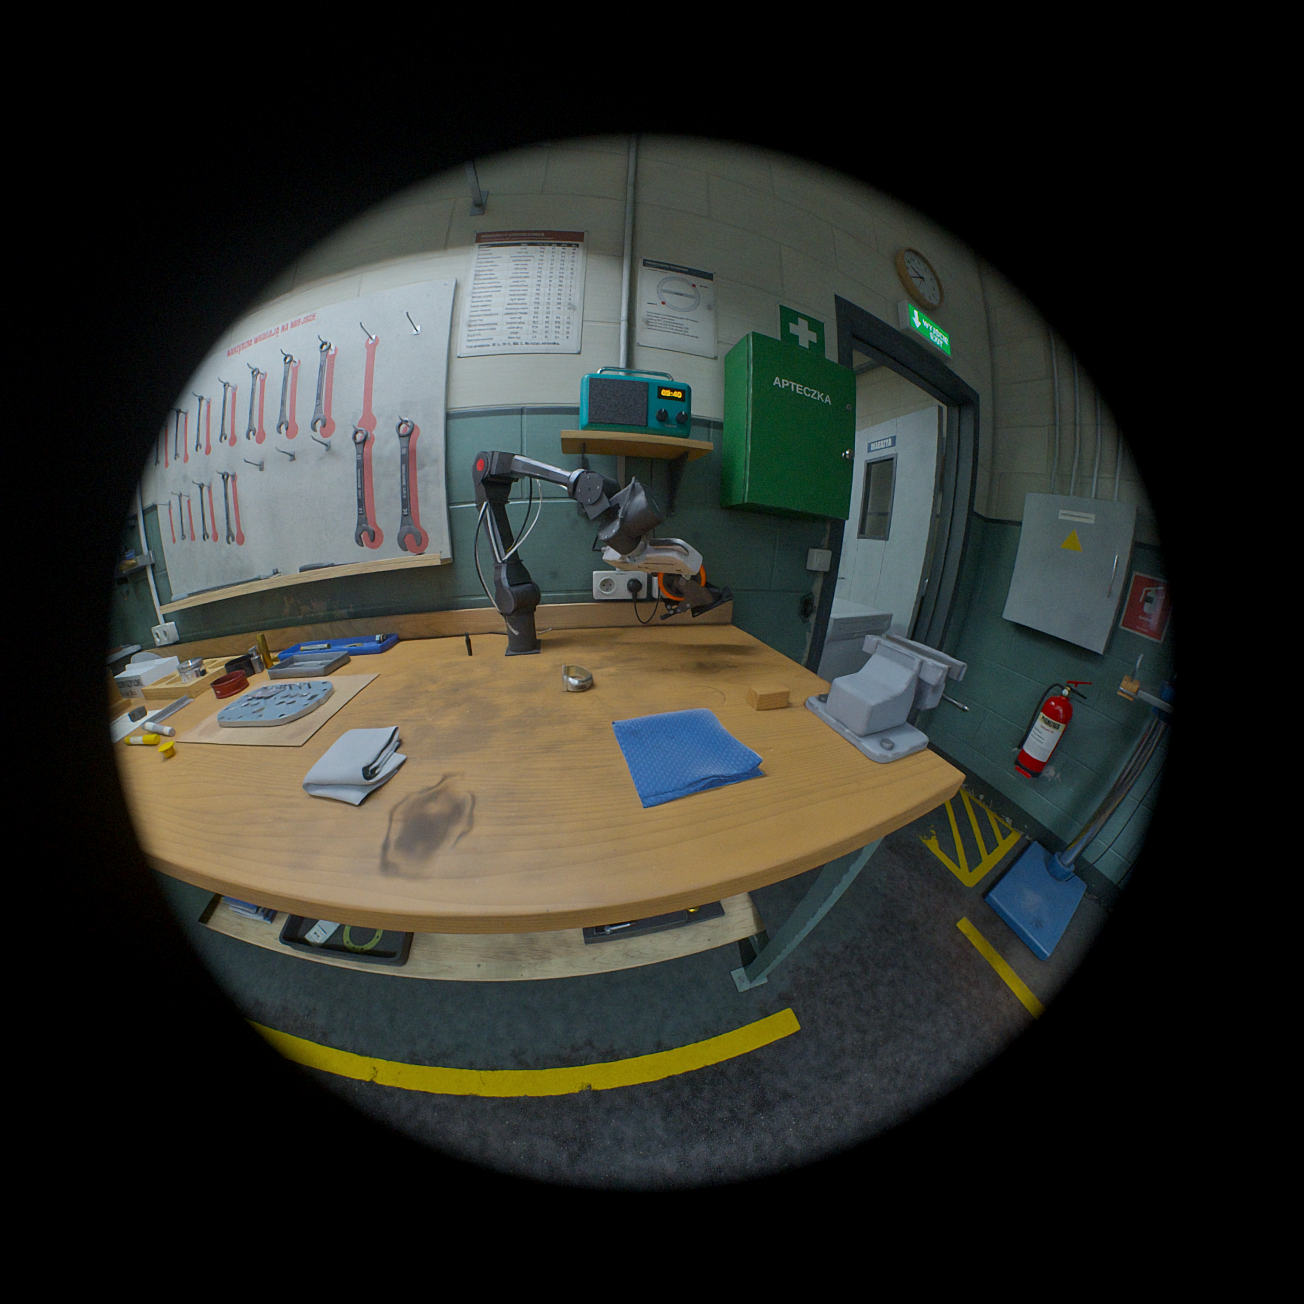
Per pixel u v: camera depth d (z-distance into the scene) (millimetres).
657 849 245
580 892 205
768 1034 513
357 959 458
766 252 514
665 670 603
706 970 712
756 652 713
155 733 228
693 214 435
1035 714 870
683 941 664
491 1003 575
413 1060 367
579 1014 584
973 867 848
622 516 447
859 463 1657
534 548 776
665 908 215
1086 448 489
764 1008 585
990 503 1036
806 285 574
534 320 534
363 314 393
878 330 655
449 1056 408
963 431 921
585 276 502
